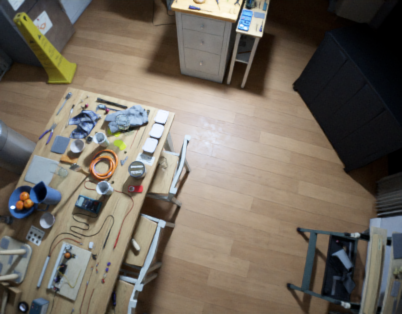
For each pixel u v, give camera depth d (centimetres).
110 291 121.7
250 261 197.4
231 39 223.2
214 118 245.9
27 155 204.8
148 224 163.3
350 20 311.4
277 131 242.0
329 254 171.6
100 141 150.7
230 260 197.1
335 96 203.4
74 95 166.1
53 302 116.8
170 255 197.5
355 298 185.0
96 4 309.5
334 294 160.8
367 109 174.2
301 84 243.9
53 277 120.6
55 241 130.0
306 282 176.2
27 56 246.5
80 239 131.1
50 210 136.4
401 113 153.7
